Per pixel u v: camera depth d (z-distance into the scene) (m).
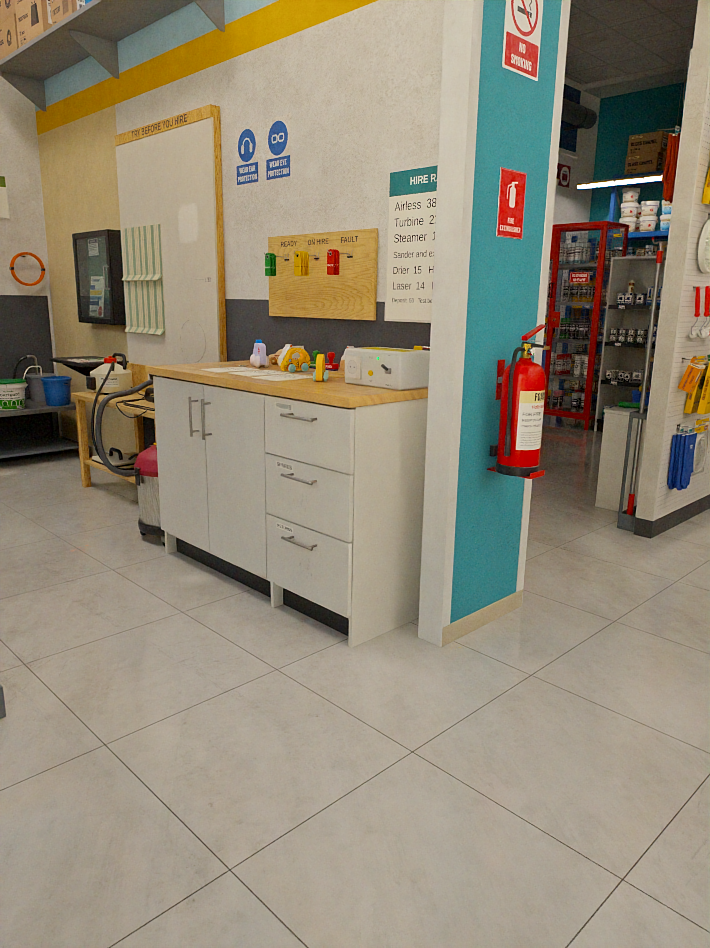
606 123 10.524
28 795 1.733
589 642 2.565
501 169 2.248
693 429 3.850
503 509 2.639
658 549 3.556
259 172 3.464
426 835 1.624
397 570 2.597
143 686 2.226
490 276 2.317
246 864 1.533
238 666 2.357
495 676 2.321
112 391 4.330
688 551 3.534
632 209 9.906
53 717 2.055
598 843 1.609
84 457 4.483
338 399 2.283
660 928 1.392
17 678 2.260
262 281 3.582
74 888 1.463
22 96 5.125
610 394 6.923
